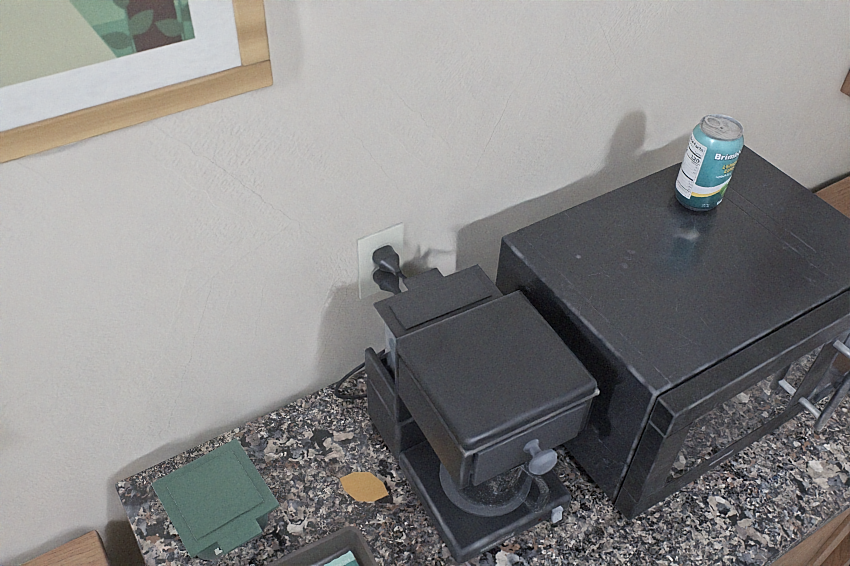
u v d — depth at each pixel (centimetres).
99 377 98.0
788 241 106.8
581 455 108.6
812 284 101.4
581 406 89.5
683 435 93.0
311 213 99.6
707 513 107.1
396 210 107.7
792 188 114.6
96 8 68.6
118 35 71.1
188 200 88.3
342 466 110.1
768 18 126.0
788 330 96.2
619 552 102.9
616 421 97.8
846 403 120.4
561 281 100.3
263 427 114.0
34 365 91.4
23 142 72.2
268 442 112.4
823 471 112.1
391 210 107.2
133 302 93.3
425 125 100.5
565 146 118.8
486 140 108.5
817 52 140.7
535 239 105.5
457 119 102.9
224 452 104.1
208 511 98.1
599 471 105.9
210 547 96.1
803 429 116.9
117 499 114.9
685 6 113.2
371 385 108.2
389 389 101.2
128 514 104.3
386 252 109.2
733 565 102.2
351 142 95.7
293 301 108.2
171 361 102.9
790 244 106.4
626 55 113.0
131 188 83.4
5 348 87.7
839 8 135.4
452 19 92.1
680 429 91.2
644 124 126.2
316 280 108.0
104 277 88.8
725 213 110.4
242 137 86.8
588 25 104.9
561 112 113.3
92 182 80.5
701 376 91.0
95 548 109.2
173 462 109.7
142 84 75.3
